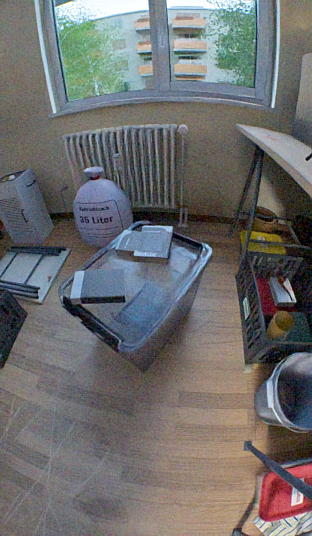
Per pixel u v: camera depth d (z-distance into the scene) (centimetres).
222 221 146.1
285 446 51.4
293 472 36.0
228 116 91.2
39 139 115.2
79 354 87.3
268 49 57.9
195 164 118.8
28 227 133.2
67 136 105.5
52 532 31.3
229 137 100.7
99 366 83.3
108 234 122.0
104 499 44.9
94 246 138.1
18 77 78.2
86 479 50.3
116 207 112.3
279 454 49.9
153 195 128.6
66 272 123.2
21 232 138.1
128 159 111.7
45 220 145.1
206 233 140.2
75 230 153.5
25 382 77.1
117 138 102.2
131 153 115.3
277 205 126.4
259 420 61.5
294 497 29.3
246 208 134.7
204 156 113.5
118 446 60.2
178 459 55.7
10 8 35.6
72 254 134.3
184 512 40.4
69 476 50.5
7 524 28.6
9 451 54.0
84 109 96.7
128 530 35.6
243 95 83.7
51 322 99.3
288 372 64.9
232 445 56.7
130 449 59.3
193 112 93.9
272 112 80.0
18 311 95.0
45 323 98.9
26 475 47.9
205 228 144.2
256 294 76.7
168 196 135.6
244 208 135.1
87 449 59.0
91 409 70.4
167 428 64.4
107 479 50.8
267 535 25.6
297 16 30.8
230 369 78.1
